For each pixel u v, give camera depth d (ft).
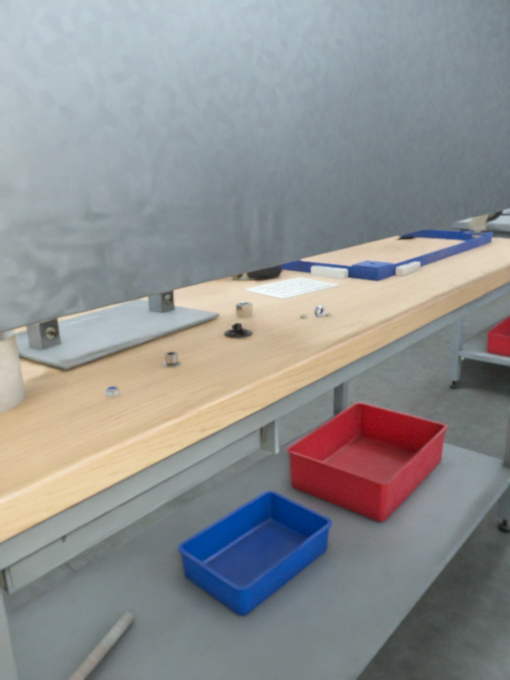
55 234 1.397
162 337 2.620
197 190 1.720
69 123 1.374
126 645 3.664
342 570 4.271
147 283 1.638
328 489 5.066
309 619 3.827
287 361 2.264
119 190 1.513
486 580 5.147
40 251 1.375
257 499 4.742
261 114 1.873
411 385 9.540
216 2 1.650
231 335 2.586
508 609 4.814
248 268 1.956
